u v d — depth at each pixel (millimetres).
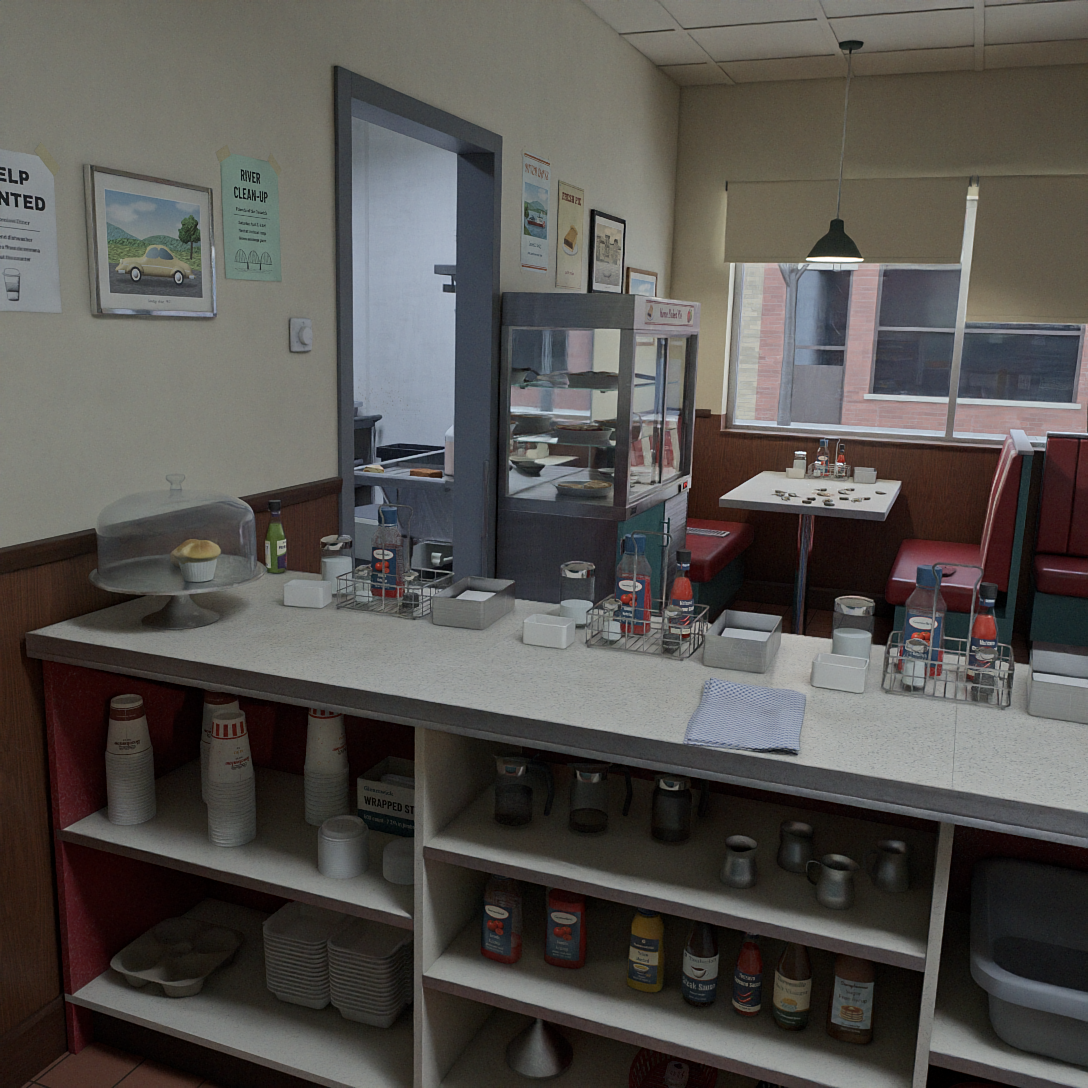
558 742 1620
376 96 2949
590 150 4576
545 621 2055
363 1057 2012
